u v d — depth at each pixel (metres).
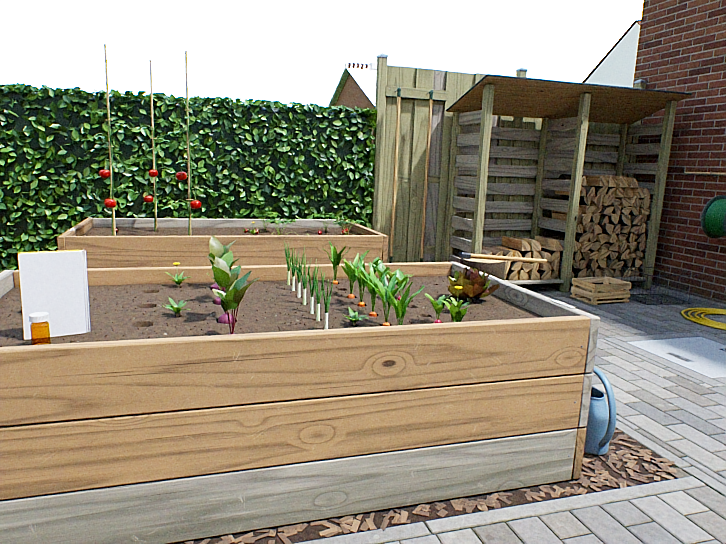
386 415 1.585
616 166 5.320
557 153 5.053
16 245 3.931
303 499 1.558
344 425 1.552
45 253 1.509
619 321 3.850
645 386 2.688
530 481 1.790
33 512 1.347
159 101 4.014
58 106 3.854
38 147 3.868
